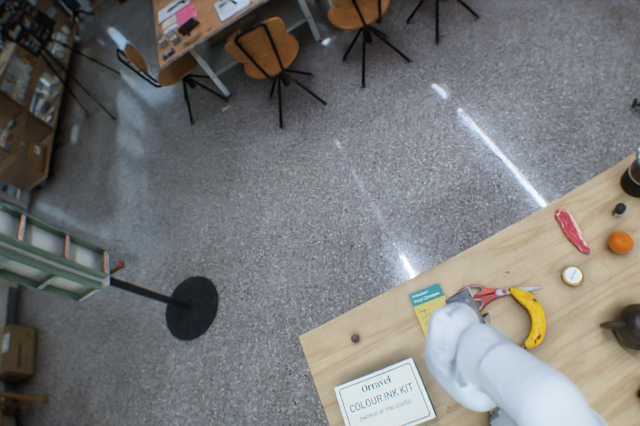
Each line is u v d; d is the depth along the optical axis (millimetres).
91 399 2200
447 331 553
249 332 2026
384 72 2568
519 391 368
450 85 2307
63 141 3959
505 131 2020
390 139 2282
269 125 2746
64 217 3237
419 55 2525
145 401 2055
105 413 2114
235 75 3216
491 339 462
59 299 2750
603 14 2129
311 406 1727
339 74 2727
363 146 2334
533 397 350
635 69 1882
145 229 2725
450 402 818
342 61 2783
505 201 1843
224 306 2162
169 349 2162
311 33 3099
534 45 2215
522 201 1810
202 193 2673
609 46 2011
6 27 2701
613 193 886
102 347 2361
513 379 385
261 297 2100
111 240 2820
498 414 712
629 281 784
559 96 1992
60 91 4389
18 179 3400
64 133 4045
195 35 2227
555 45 2157
